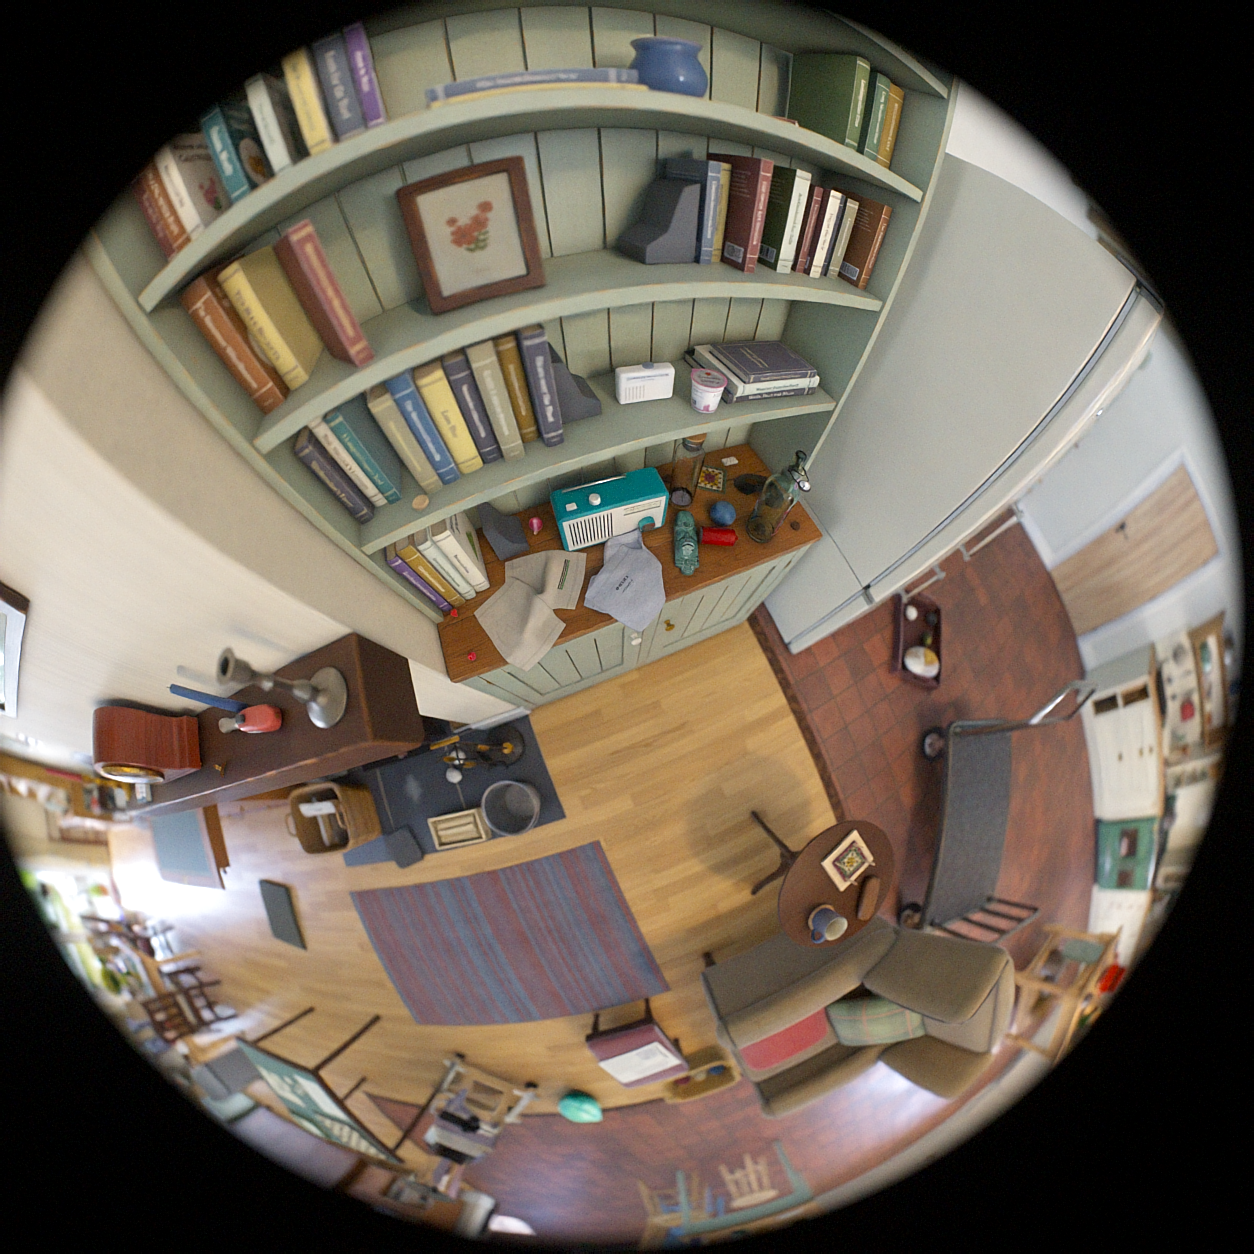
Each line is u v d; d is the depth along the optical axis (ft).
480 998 3.322
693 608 3.661
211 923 2.958
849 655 5.145
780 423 2.806
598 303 1.089
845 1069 1.153
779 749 4.717
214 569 0.791
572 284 1.086
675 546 2.938
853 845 2.574
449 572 2.469
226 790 1.264
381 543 1.806
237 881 3.674
